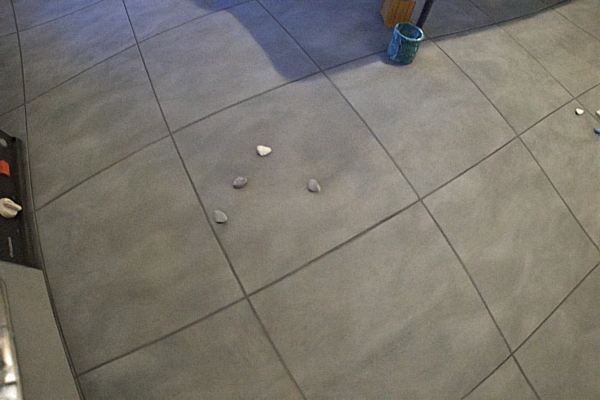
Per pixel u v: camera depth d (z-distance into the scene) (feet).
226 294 1.859
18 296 1.331
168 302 1.822
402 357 1.739
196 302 1.832
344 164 2.206
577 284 1.908
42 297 1.518
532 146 2.366
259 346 1.752
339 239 2.008
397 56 2.551
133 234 1.971
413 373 1.699
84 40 2.730
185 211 2.044
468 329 1.798
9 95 2.439
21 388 1.094
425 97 2.478
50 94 2.439
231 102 2.380
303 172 2.173
